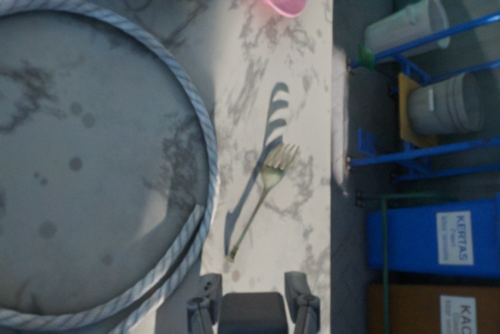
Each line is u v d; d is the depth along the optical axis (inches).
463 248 65.50
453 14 87.45
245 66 18.08
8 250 11.08
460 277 77.32
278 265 17.99
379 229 76.68
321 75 21.93
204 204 15.66
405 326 70.08
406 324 70.02
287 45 20.26
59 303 11.79
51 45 12.51
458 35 85.90
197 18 16.55
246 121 17.72
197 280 15.04
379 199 75.67
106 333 12.59
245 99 17.84
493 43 80.67
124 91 13.97
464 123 69.89
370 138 71.91
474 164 79.21
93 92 13.23
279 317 5.45
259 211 17.60
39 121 12.02
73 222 12.32
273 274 17.72
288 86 19.94
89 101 13.10
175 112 15.27
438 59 88.04
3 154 11.28
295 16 20.98
